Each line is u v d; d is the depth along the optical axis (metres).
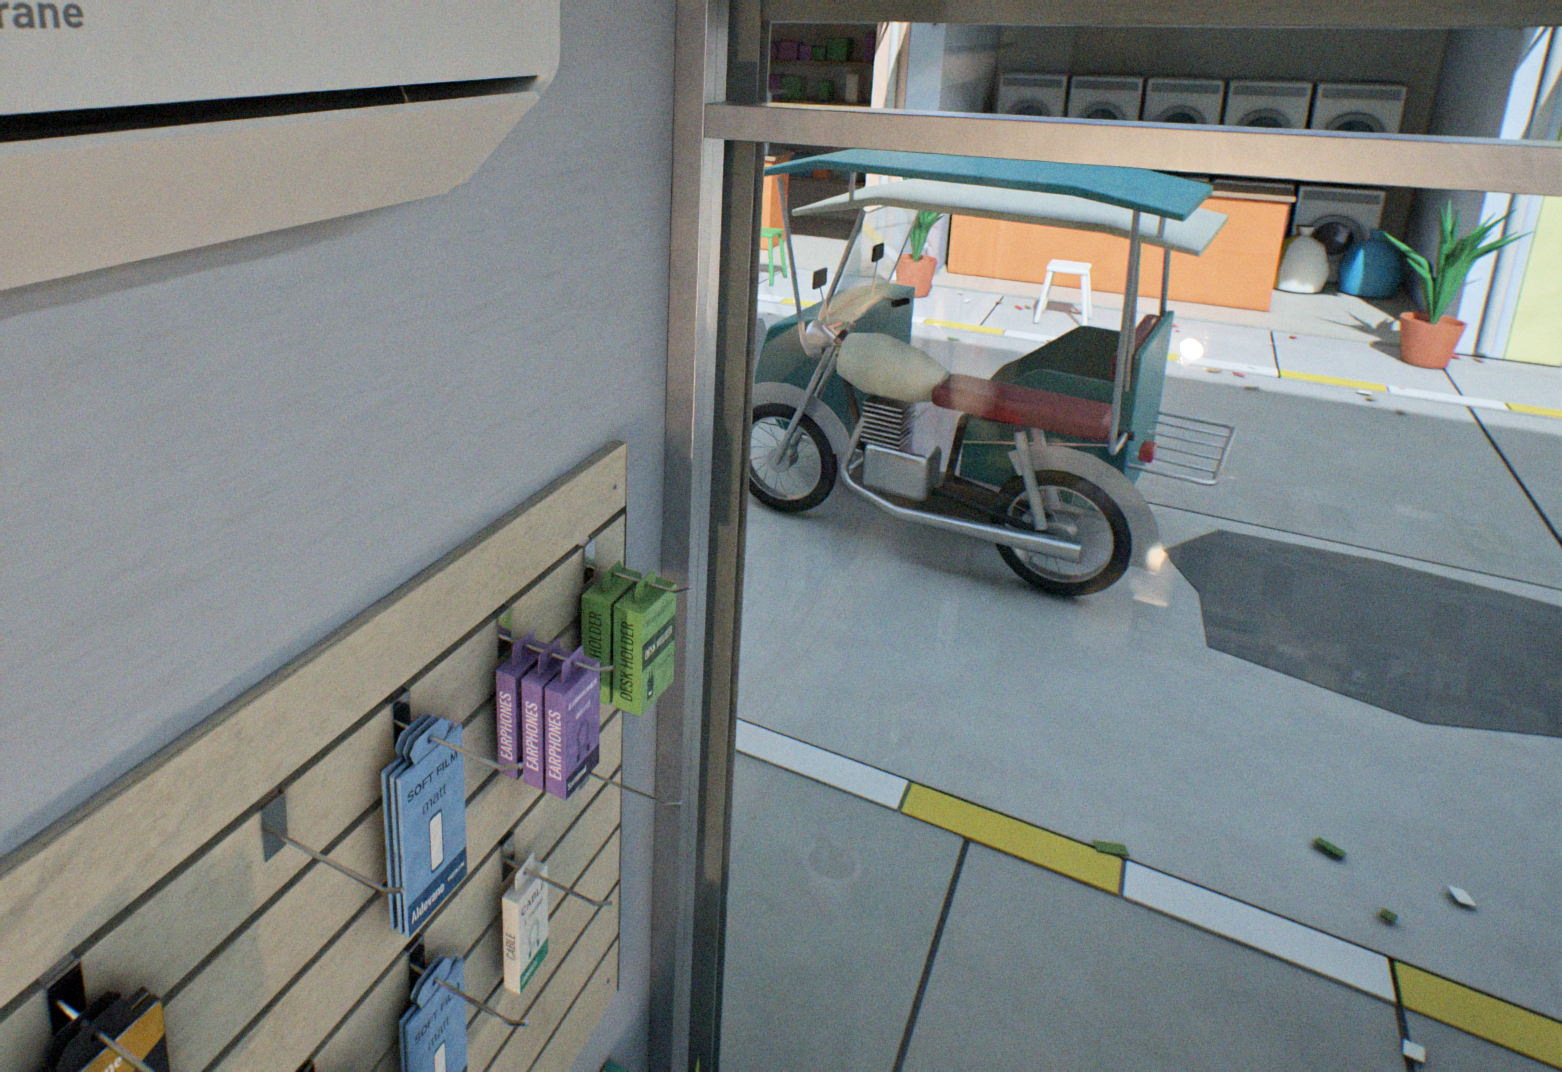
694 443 1.464
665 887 1.670
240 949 0.843
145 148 0.472
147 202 0.518
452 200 0.983
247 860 0.836
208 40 0.483
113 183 0.482
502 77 0.689
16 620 0.653
